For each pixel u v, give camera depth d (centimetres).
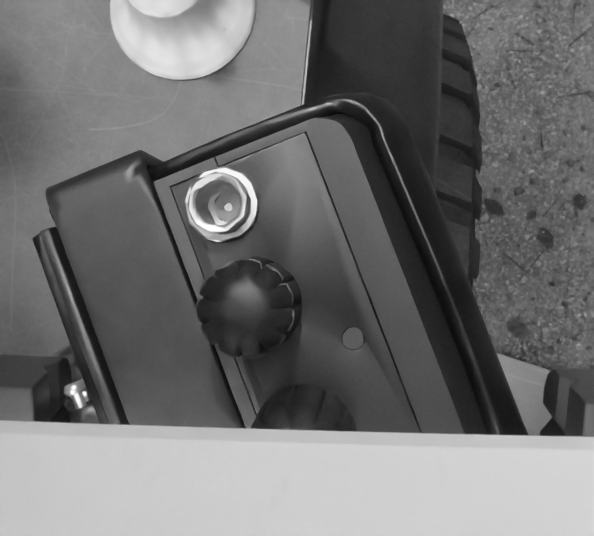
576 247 147.5
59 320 45.2
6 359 11.5
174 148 45.0
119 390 11.3
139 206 11.3
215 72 44.9
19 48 45.6
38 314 45.3
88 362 11.3
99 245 11.3
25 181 45.5
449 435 6.9
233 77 44.8
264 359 11.0
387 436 6.8
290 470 6.0
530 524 5.3
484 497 5.7
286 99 44.6
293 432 6.9
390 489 5.8
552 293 147.6
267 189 11.0
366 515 5.4
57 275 11.4
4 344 45.4
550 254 147.8
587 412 10.2
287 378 10.9
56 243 11.5
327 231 10.9
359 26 61.3
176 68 44.2
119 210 11.3
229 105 44.8
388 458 6.3
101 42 45.3
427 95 60.5
